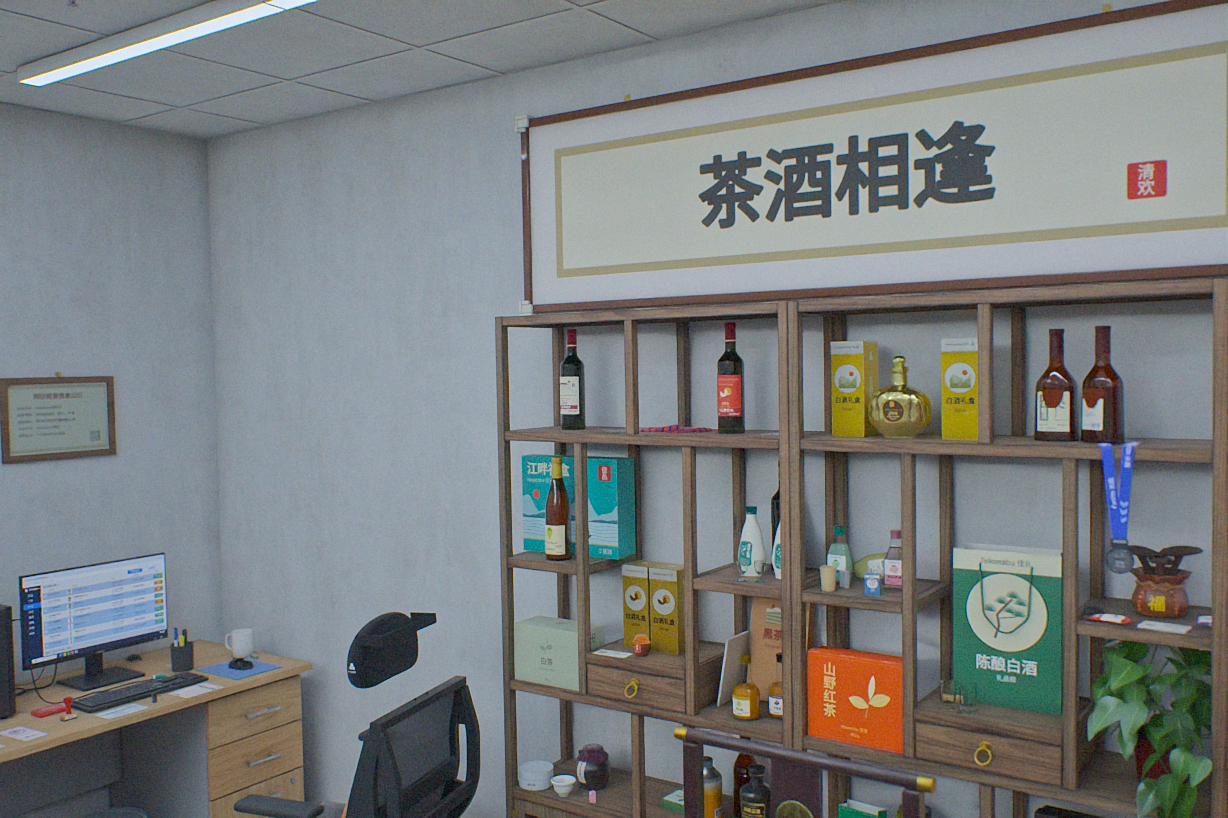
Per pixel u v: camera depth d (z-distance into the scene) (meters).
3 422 3.847
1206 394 2.471
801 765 2.319
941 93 2.765
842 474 2.942
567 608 3.523
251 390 4.428
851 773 2.248
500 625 3.718
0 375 3.853
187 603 4.466
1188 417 2.494
